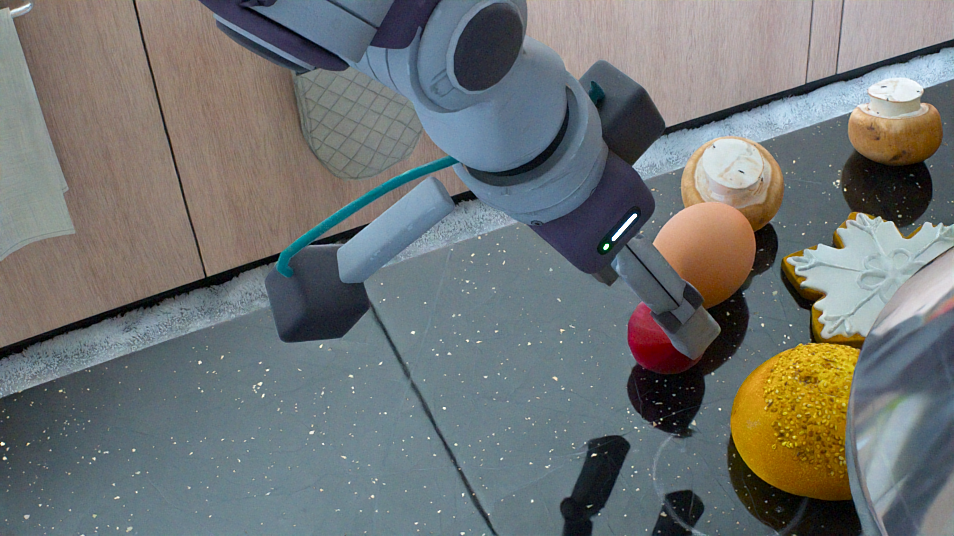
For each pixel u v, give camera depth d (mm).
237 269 1952
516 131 355
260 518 503
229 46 1677
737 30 2027
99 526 504
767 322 565
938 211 612
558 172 374
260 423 541
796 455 477
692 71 2042
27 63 1564
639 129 408
